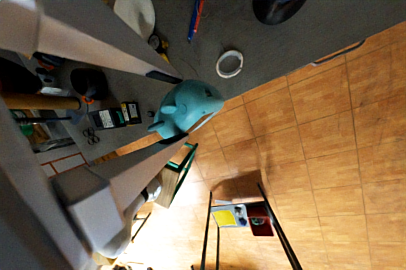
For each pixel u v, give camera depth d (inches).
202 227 67.42
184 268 86.29
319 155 40.38
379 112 33.11
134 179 2.05
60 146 57.17
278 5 8.07
